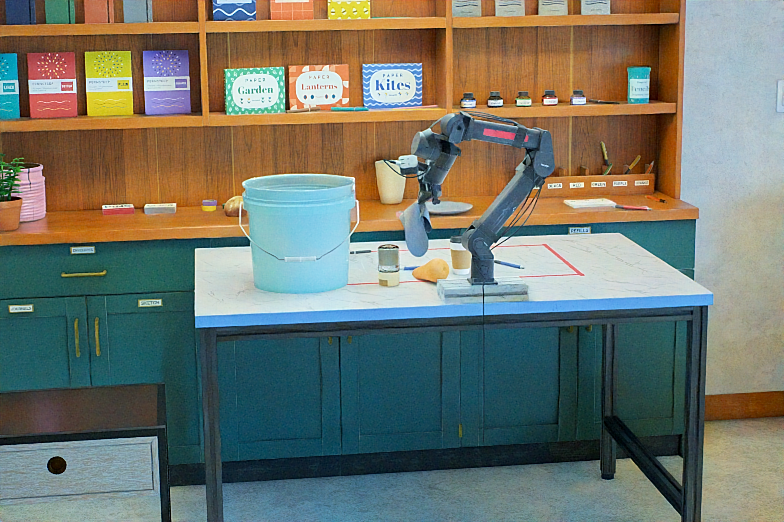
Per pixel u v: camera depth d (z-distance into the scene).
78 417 3.563
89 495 3.480
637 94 4.937
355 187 4.988
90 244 4.524
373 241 4.653
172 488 4.758
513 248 4.444
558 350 4.826
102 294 4.578
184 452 4.705
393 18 4.695
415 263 4.243
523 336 4.799
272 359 4.691
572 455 4.957
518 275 4.066
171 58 4.779
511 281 3.807
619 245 4.469
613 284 3.939
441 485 4.755
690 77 5.108
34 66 4.720
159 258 4.564
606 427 4.720
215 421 3.720
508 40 4.961
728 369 5.355
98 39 4.764
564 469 4.889
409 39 4.911
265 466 4.807
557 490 4.698
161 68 4.777
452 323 3.760
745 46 5.114
